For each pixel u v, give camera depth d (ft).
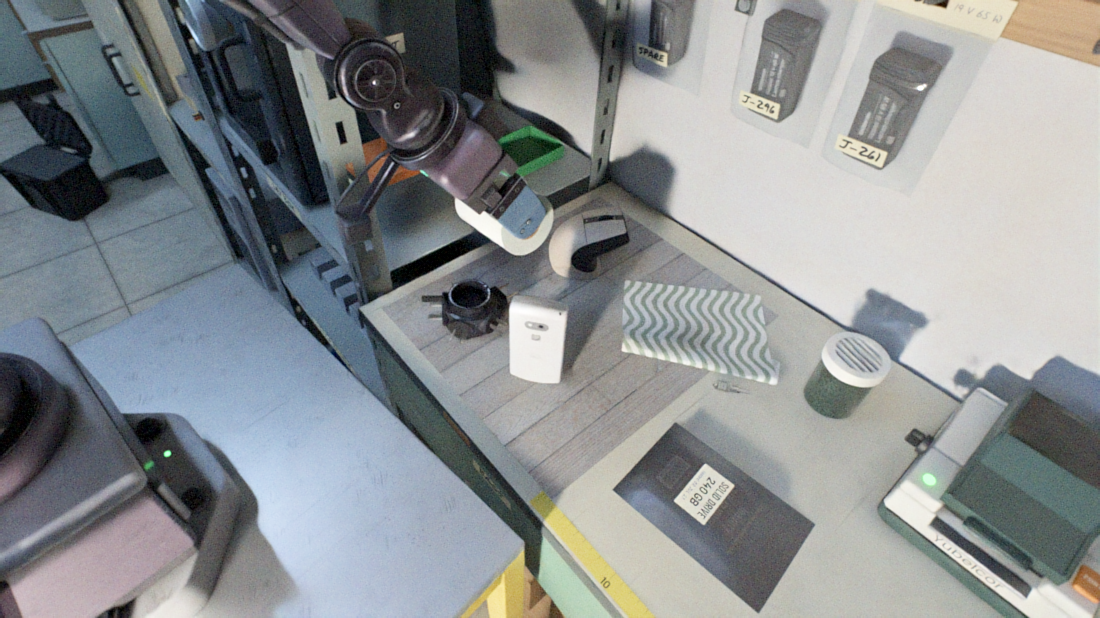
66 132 7.016
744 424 2.111
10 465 1.175
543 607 3.756
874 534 1.840
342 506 1.795
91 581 1.306
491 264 2.671
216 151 4.467
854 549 1.806
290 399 2.062
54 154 7.137
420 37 2.670
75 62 6.653
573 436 2.055
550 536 1.824
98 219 7.255
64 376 1.412
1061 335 1.863
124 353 2.186
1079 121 1.593
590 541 1.803
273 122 2.480
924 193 1.986
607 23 2.524
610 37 2.585
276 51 2.298
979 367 2.113
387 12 2.501
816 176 2.263
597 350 2.331
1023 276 1.870
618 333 2.397
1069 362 1.881
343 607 1.596
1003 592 1.626
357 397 2.075
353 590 1.627
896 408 2.176
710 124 2.534
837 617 1.669
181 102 4.983
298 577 1.647
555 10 2.945
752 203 2.554
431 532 1.745
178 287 6.464
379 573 1.660
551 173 3.089
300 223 5.651
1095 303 1.754
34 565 1.177
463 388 2.187
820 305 2.522
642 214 2.967
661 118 2.732
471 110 1.530
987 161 1.802
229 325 2.295
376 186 1.527
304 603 1.601
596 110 2.819
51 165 6.972
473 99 1.543
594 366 2.274
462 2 3.521
